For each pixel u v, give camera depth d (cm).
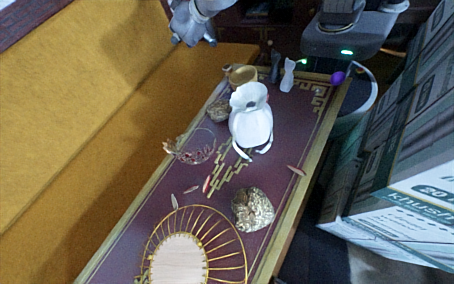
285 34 120.7
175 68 116.7
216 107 59.1
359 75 93.0
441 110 25.6
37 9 70.1
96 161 93.7
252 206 39.5
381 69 120.4
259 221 38.5
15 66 69.9
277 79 61.7
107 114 106.9
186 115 90.6
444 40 33.3
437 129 24.5
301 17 107.0
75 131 95.9
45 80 78.5
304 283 77.7
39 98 79.0
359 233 58.0
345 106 86.6
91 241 70.4
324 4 58.3
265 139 48.5
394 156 32.8
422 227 35.2
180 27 45.3
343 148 94.5
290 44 124.8
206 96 93.5
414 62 42.7
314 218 88.6
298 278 79.1
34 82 75.9
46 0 71.4
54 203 87.3
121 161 88.0
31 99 77.0
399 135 34.9
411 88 38.7
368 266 74.3
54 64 79.0
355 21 60.3
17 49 69.0
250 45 105.1
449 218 28.5
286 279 80.1
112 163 89.2
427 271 68.8
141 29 104.9
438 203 27.0
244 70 62.9
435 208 28.4
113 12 90.2
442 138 22.8
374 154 57.9
